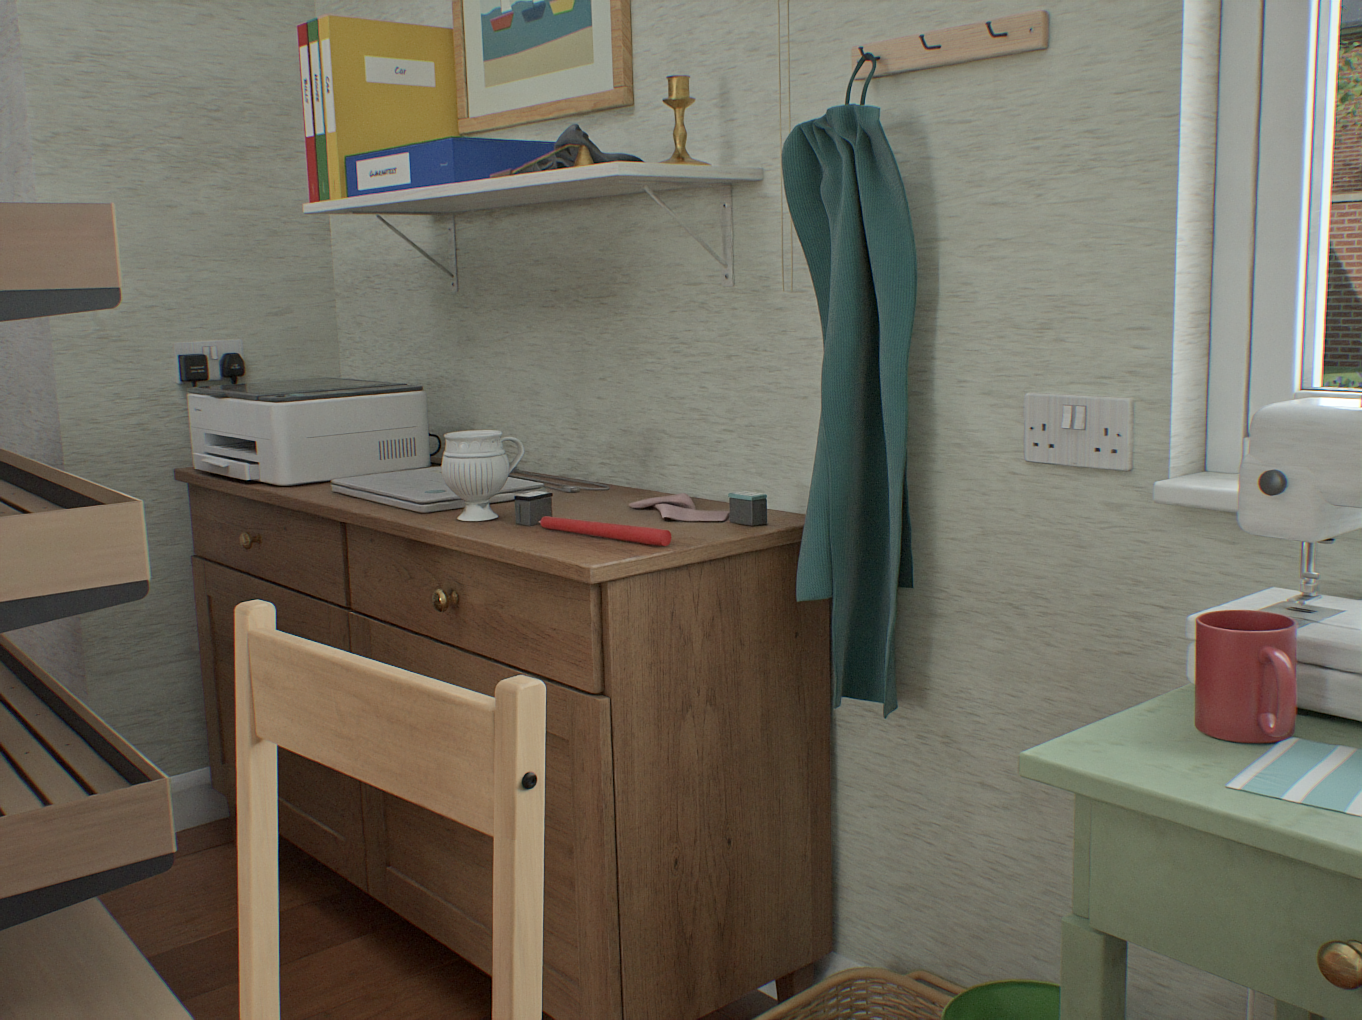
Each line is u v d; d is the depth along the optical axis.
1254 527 1.267
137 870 1.679
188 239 2.826
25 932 1.970
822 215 1.842
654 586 1.754
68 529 1.581
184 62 2.782
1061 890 1.746
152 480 2.831
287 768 2.520
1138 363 1.567
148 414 2.811
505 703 0.959
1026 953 1.802
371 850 2.275
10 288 1.515
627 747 1.753
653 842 1.801
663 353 2.210
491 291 2.569
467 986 2.249
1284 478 1.234
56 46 2.622
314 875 2.691
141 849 1.675
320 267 3.022
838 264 1.783
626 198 2.230
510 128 2.453
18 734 2.029
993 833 1.818
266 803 1.247
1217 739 1.171
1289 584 1.465
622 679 1.736
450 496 2.107
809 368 1.965
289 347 2.995
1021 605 1.736
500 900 0.978
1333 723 1.203
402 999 2.214
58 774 1.854
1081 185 1.593
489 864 1.996
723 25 2.008
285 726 1.189
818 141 1.790
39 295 1.538
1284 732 1.119
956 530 1.800
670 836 1.820
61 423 2.702
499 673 1.891
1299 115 1.471
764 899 1.953
